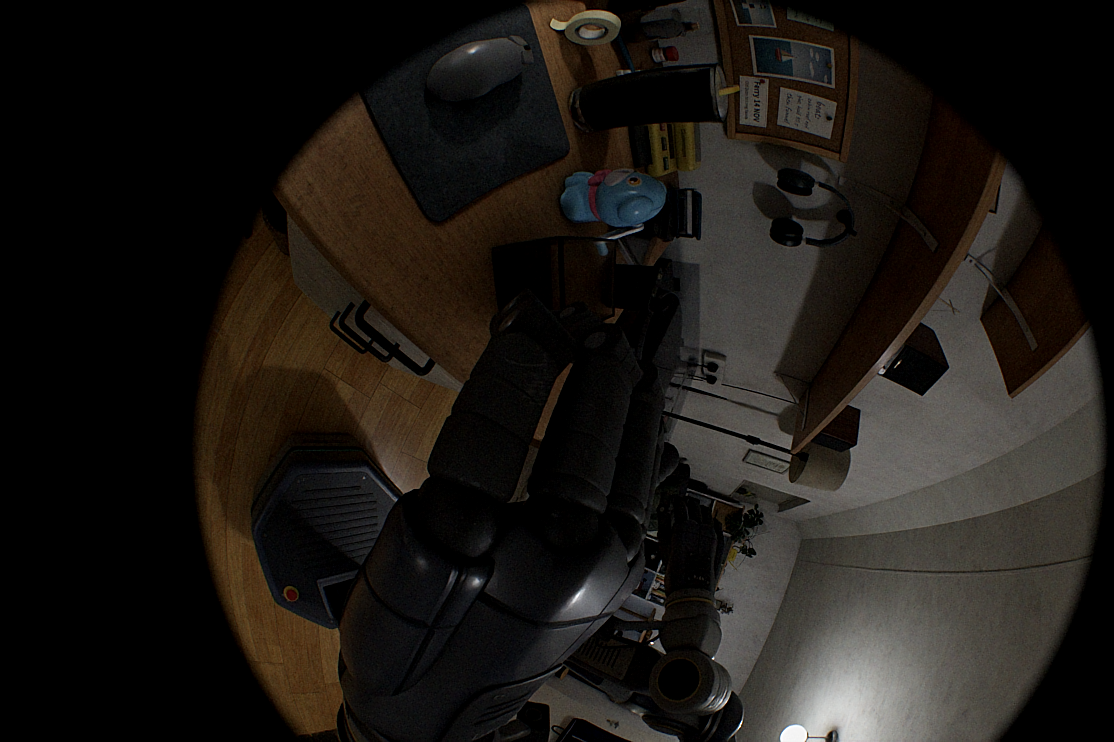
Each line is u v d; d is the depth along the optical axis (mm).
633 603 3109
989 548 472
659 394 86
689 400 1369
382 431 568
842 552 1964
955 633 459
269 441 183
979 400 418
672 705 154
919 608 798
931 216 146
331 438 363
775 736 1234
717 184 382
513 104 73
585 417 52
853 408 760
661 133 217
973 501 649
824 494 1820
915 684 503
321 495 271
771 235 399
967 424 523
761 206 394
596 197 181
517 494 1039
